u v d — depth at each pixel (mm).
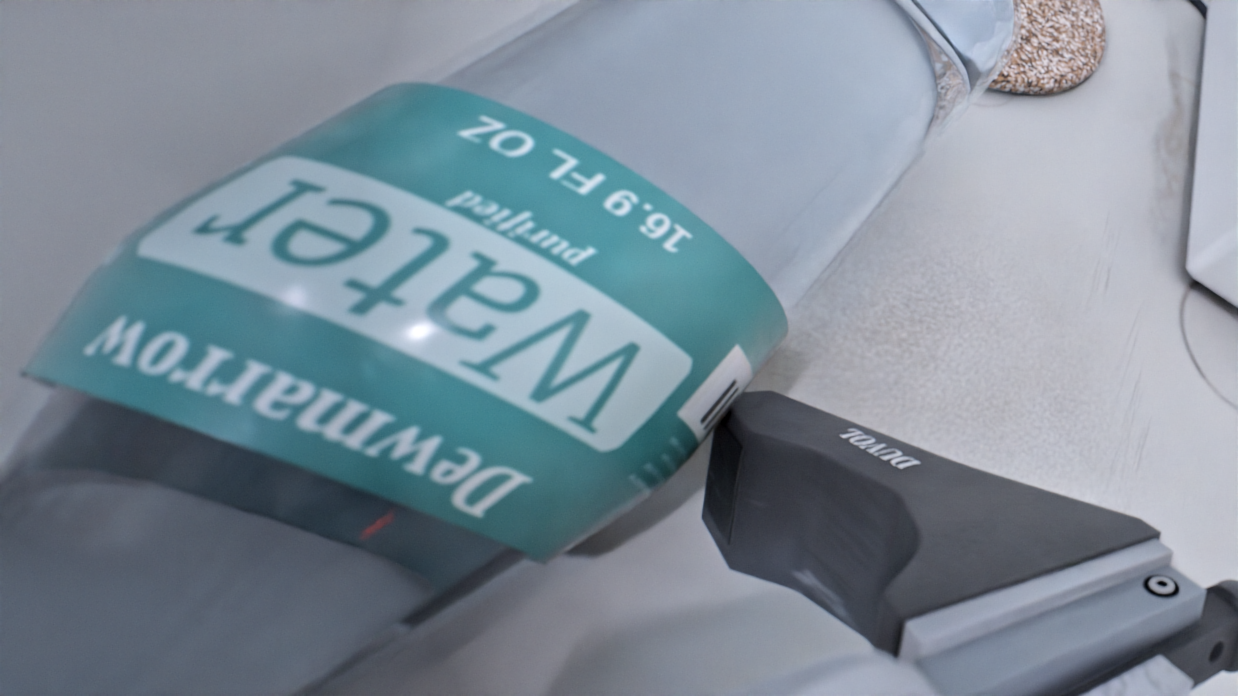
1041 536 97
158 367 67
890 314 187
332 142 82
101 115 108
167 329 68
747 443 112
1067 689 79
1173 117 365
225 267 71
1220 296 308
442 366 76
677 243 97
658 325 94
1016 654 76
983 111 258
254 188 76
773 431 113
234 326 69
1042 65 283
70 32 110
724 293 103
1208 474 244
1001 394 200
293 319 71
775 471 111
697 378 101
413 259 77
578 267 87
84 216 102
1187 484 234
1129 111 336
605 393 89
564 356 84
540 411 83
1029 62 278
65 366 67
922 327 192
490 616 110
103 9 114
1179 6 452
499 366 80
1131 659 87
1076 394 220
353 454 73
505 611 111
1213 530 232
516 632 111
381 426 74
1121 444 222
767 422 116
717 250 101
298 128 123
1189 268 280
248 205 75
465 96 89
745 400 124
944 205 221
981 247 223
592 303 87
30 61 106
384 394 74
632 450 94
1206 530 229
